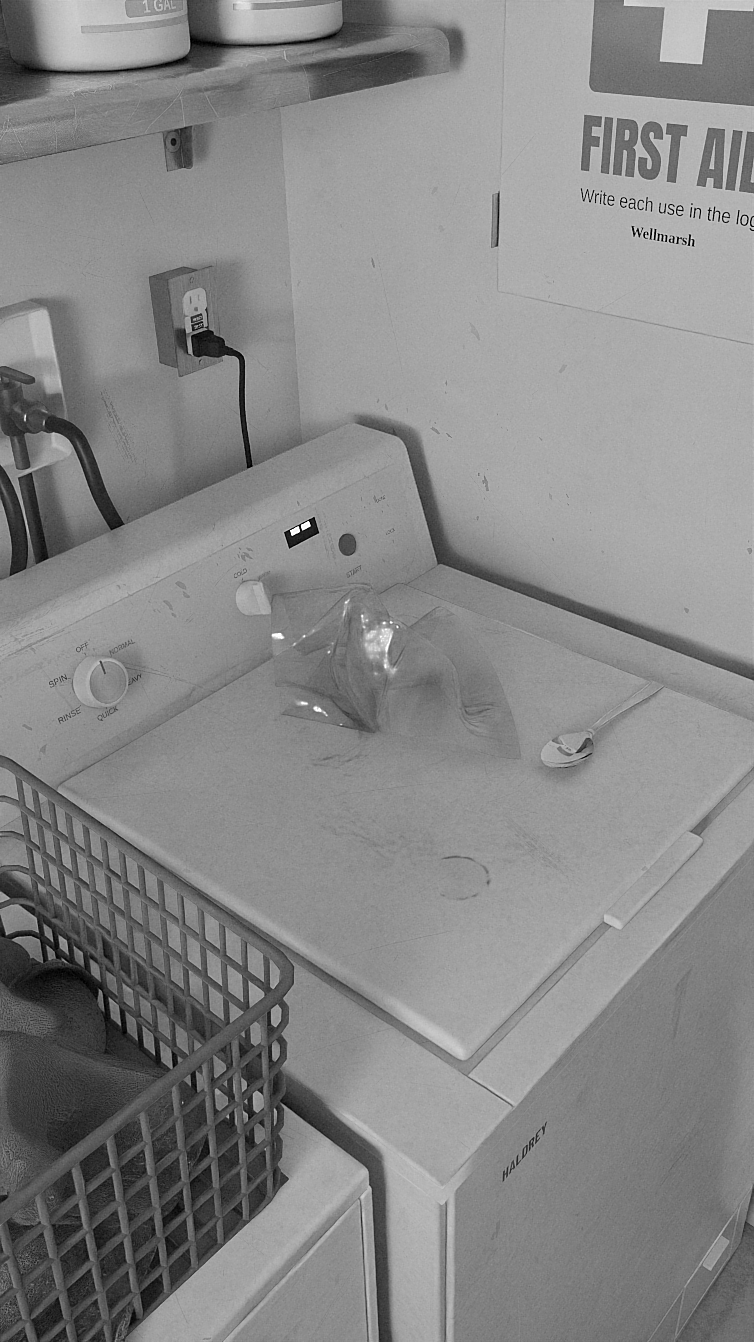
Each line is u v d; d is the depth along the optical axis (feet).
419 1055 3.026
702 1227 4.970
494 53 4.165
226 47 3.804
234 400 5.240
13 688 3.799
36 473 4.600
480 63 4.216
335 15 3.893
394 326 4.980
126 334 4.693
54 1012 2.865
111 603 4.035
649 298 3.701
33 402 4.232
